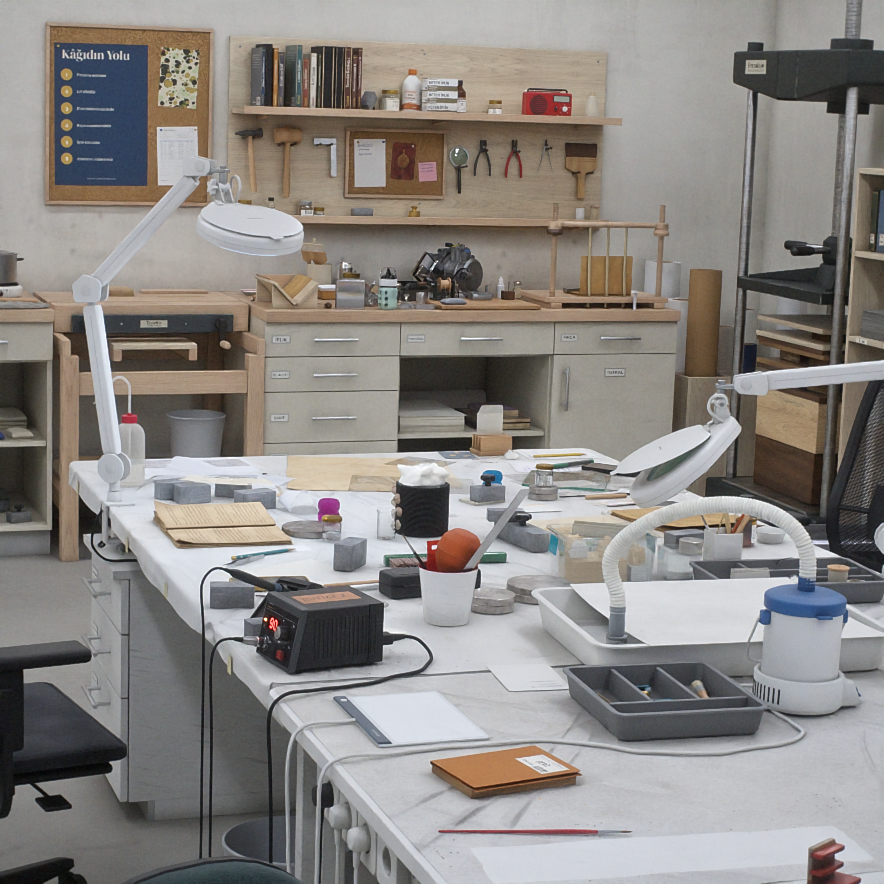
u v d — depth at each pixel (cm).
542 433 781.3
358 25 801.4
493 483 472.1
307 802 333.4
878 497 499.0
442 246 828.6
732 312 877.2
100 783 492.0
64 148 770.7
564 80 831.8
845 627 340.2
